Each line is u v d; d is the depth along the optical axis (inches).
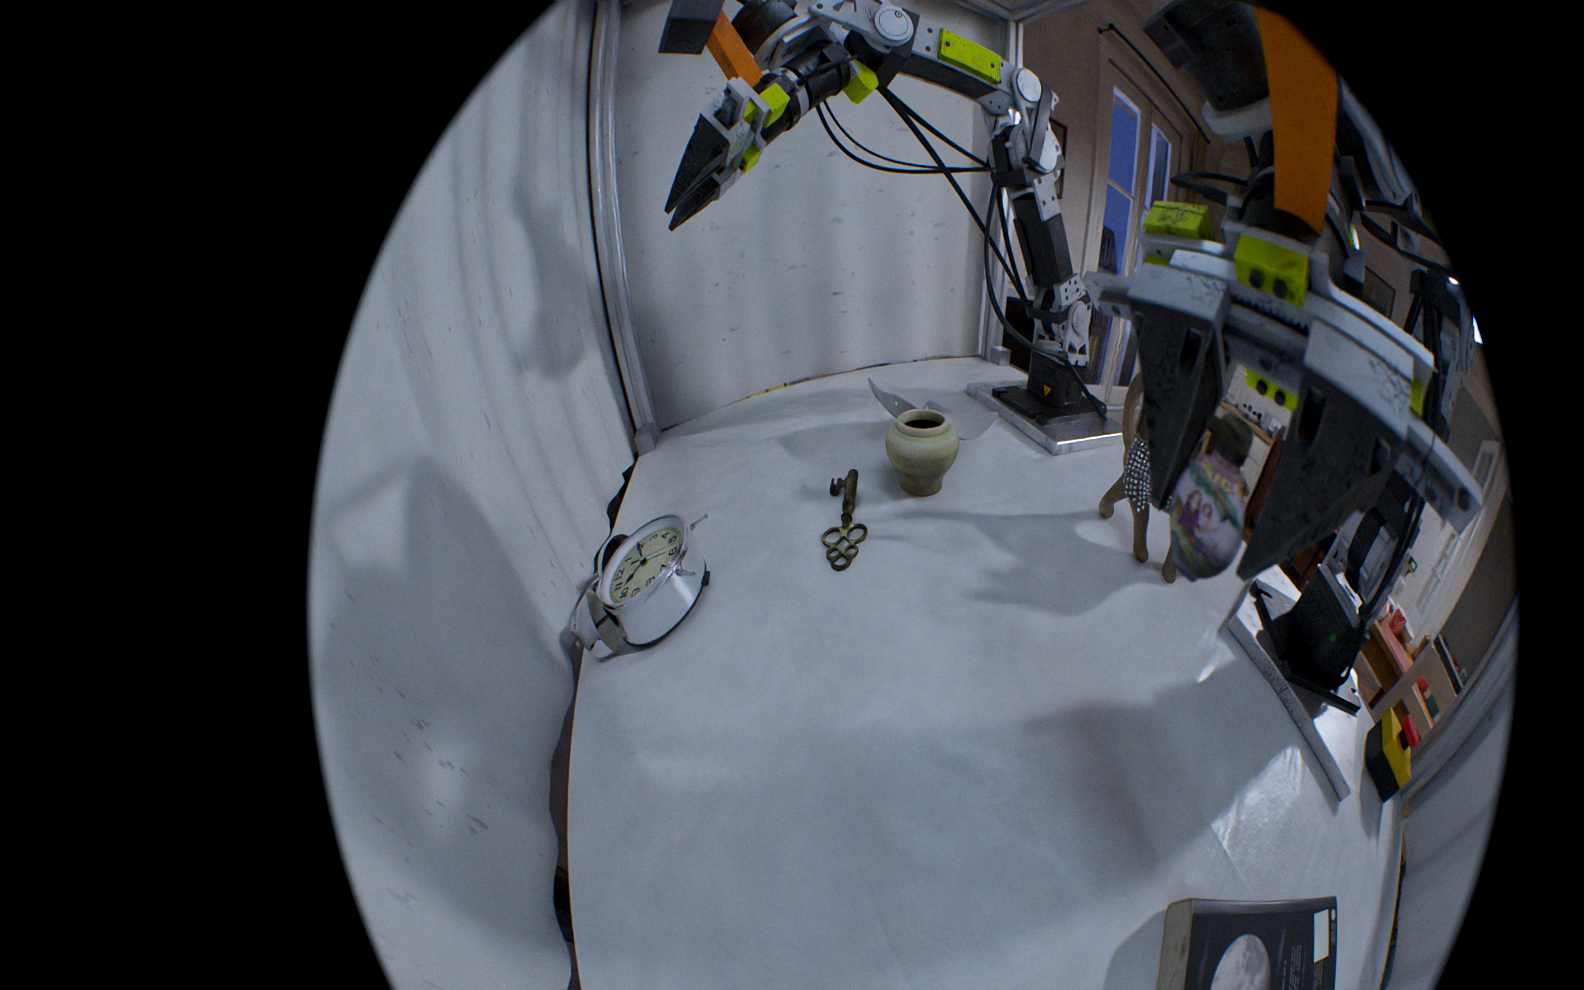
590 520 12.04
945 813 7.37
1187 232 2.93
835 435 18.70
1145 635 10.57
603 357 14.09
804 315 23.08
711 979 4.63
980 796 7.61
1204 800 6.95
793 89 5.17
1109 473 17.66
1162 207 3.20
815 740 8.33
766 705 8.82
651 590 8.65
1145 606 11.41
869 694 9.19
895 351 28.32
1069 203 47.63
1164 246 3.44
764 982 4.85
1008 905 6.09
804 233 18.87
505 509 5.65
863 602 11.14
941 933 5.79
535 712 6.20
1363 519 4.98
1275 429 66.28
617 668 9.04
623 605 8.23
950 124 16.41
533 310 5.62
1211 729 8.25
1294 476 2.28
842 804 7.42
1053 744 8.36
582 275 9.57
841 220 19.05
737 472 16.40
